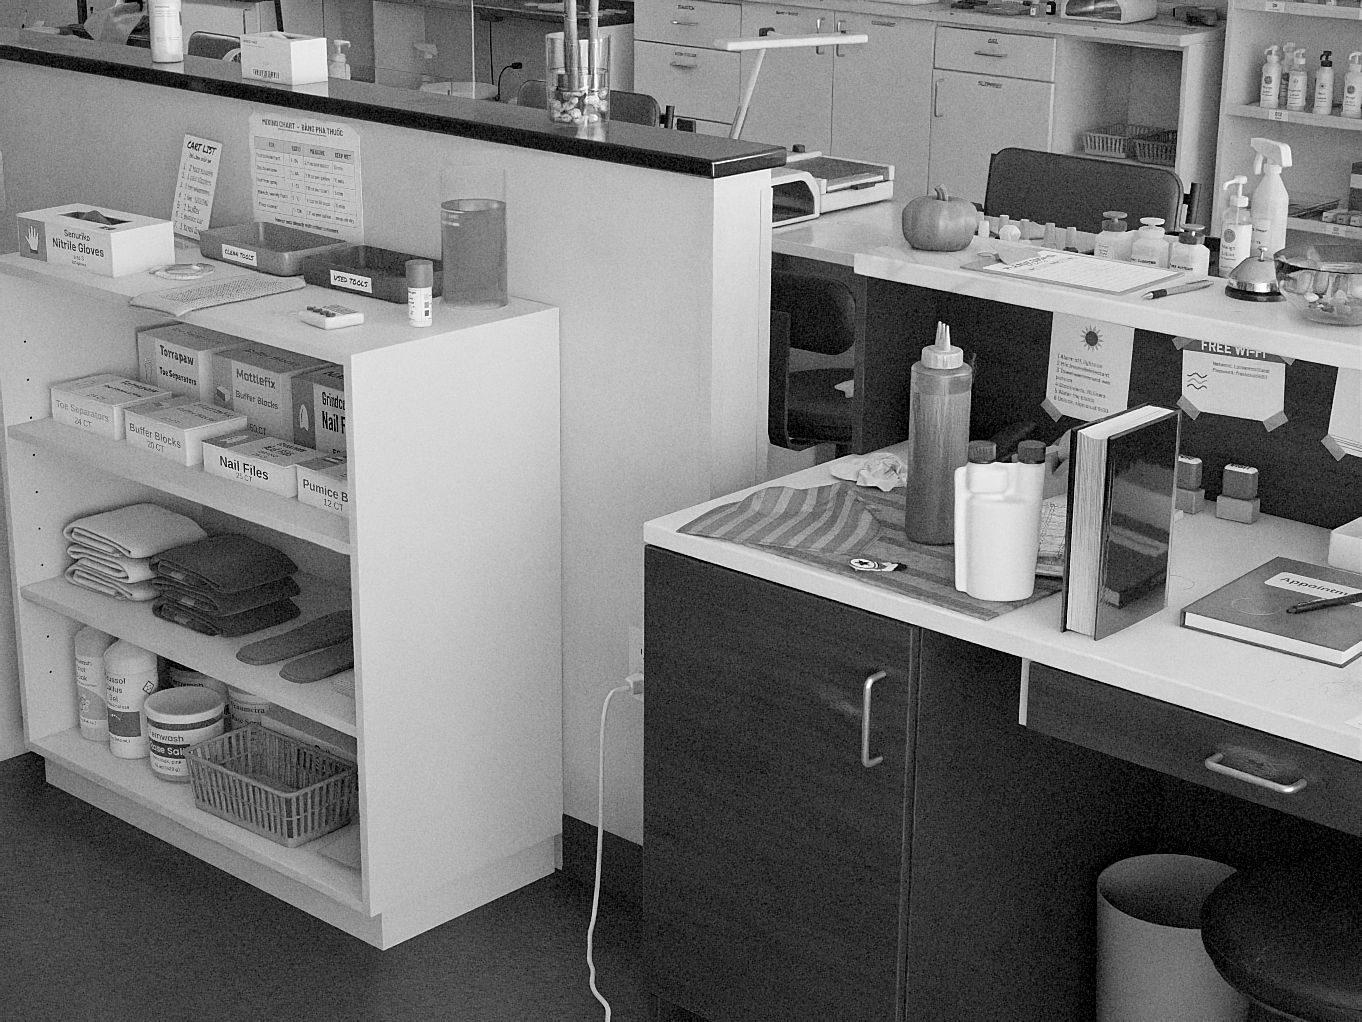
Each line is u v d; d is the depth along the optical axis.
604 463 3.590
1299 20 7.169
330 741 3.879
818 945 3.084
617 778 3.727
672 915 3.260
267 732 3.923
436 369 3.422
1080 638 2.742
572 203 3.514
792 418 4.835
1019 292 3.161
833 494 3.180
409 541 3.455
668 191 3.380
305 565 4.117
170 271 3.788
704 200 3.336
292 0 9.660
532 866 3.818
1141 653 2.699
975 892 3.091
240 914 3.715
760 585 3.012
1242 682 2.620
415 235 3.764
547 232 3.563
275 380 3.827
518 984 3.516
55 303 3.971
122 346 4.088
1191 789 3.365
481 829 3.697
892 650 2.888
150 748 3.971
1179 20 7.317
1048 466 3.219
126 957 3.584
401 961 3.579
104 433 3.893
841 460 3.398
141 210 4.244
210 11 9.904
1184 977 3.146
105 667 4.020
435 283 3.617
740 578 3.033
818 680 2.981
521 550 3.630
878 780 2.950
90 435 3.906
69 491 4.071
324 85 3.929
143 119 4.180
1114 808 3.314
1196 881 3.327
